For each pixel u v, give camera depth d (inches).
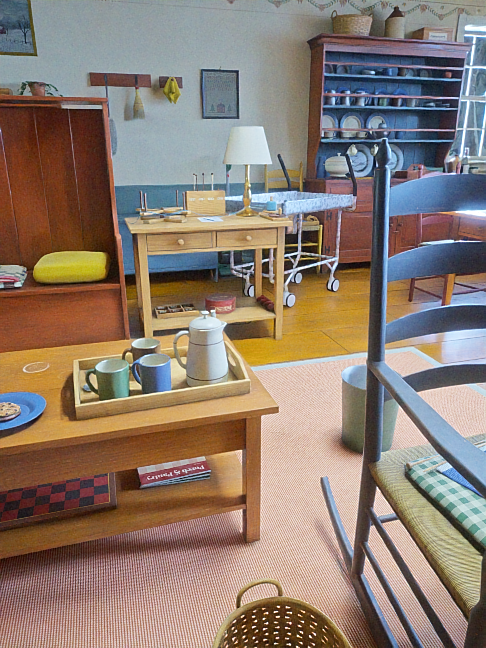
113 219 107.02
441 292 156.20
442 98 182.23
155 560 53.18
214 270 171.53
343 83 179.84
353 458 70.80
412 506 37.43
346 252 182.08
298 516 59.51
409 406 33.56
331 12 171.42
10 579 50.91
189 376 51.89
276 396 89.13
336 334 120.34
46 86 146.64
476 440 45.97
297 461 70.19
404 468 41.39
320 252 178.81
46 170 108.42
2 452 42.38
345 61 177.50
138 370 54.30
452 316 43.85
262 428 78.72
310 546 54.94
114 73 157.93
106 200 113.93
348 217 177.80
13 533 49.65
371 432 42.21
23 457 45.02
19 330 99.31
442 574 32.18
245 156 109.92
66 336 102.39
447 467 40.20
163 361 51.63
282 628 41.37
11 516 51.20
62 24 150.45
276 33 168.48
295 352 109.58
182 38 160.90
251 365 103.02
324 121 181.96
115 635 44.89
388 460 43.22
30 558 53.55
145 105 164.19
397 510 38.33
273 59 170.93
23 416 46.71
